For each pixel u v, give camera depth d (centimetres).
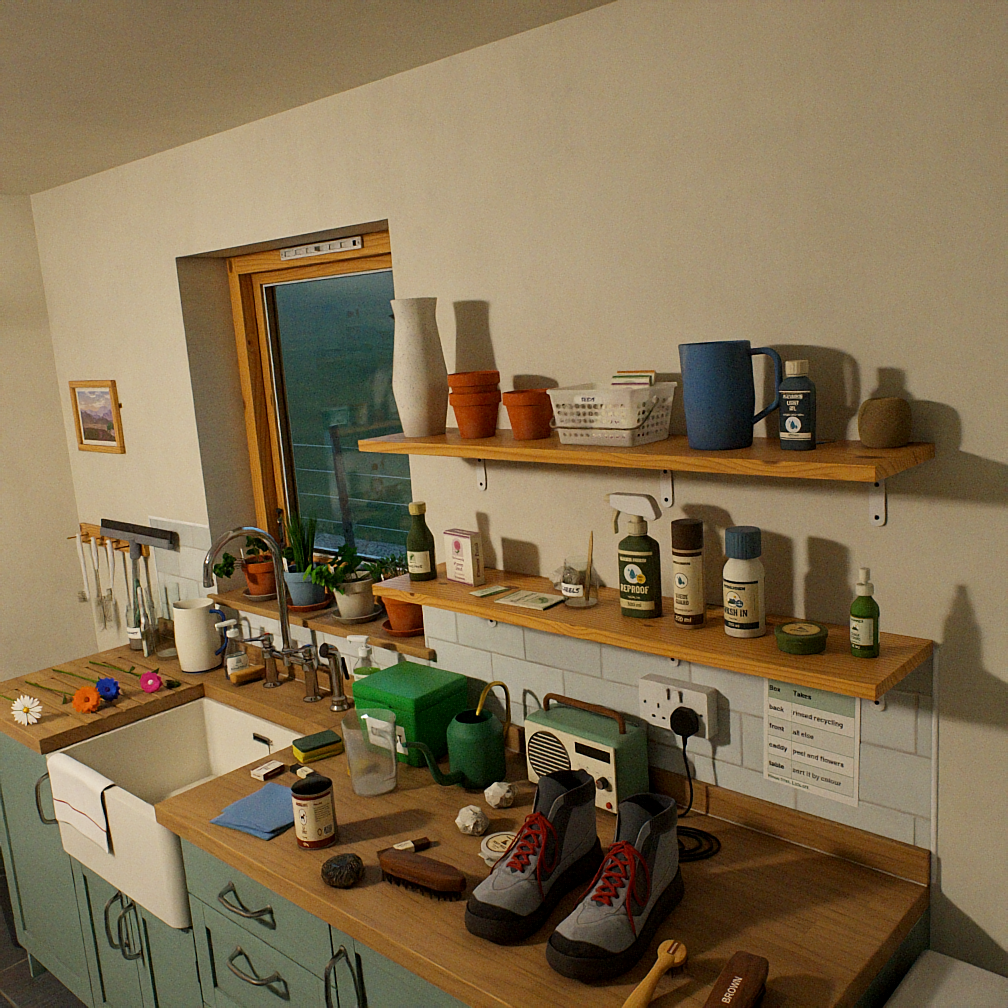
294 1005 182.7
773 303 155.0
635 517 165.9
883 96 138.3
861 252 144.3
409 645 230.0
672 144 162.0
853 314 146.8
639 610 167.1
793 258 151.5
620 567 168.0
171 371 283.3
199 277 276.9
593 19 167.8
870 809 159.4
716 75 154.6
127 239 286.7
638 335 173.2
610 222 172.9
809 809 167.1
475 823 176.5
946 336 138.4
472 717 204.5
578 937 136.5
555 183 179.4
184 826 190.6
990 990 136.8
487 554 208.9
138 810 205.4
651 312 170.5
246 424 290.9
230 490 289.2
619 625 164.4
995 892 148.0
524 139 182.4
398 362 192.9
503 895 147.8
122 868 217.2
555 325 185.3
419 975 146.1
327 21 164.3
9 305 321.9
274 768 207.6
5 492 325.2
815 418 142.6
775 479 160.3
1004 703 142.1
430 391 192.3
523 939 147.2
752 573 151.7
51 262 322.5
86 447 325.6
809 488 156.6
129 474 312.3
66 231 311.5
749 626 153.0
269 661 259.3
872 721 156.5
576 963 135.0
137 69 185.0
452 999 147.6
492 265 193.3
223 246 254.4
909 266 140.1
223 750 264.8
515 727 210.4
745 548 151.3
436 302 193.8
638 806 147.9
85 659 294.4
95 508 333.4
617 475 181.8
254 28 165.3
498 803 186.0
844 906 149.7
